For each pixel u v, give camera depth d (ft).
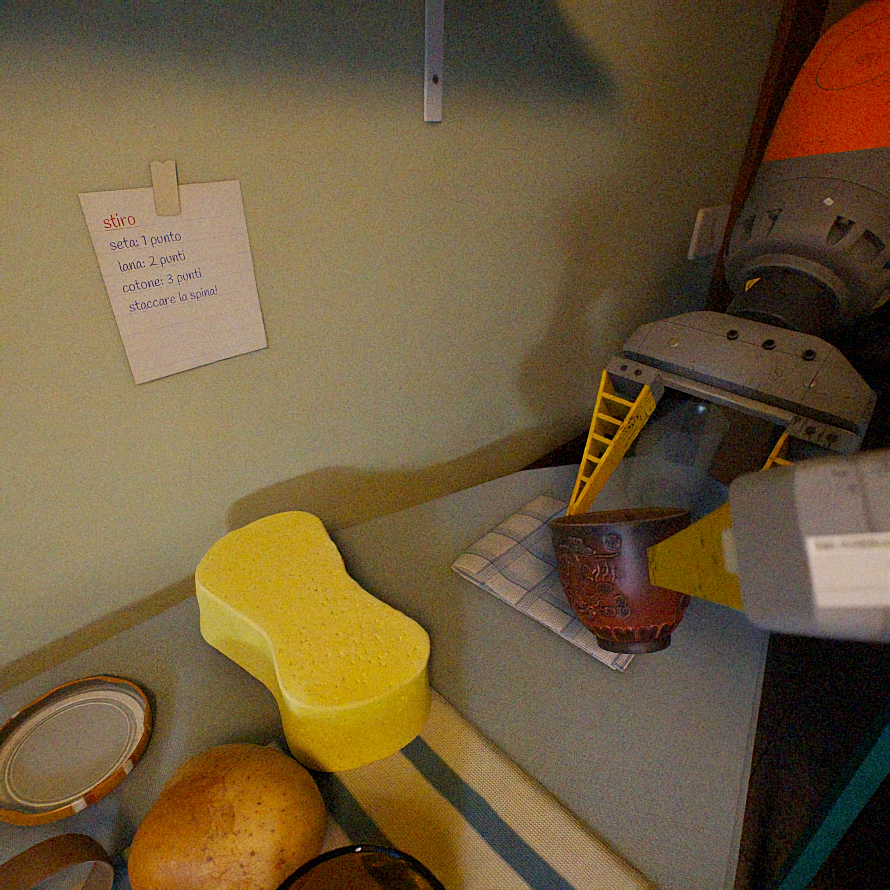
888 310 9.361
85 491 1.295
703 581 0.572
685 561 0.632
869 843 3.668
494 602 1.457
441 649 1.322
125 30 1.040
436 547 1.636
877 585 0.329
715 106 2.724
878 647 5.074
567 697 1.223
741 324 1.117
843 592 0.336
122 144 1.101
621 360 1.219
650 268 2.868
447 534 1.689
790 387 1.024
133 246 1.176
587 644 1.327
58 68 0.994
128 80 1.071
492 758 1.095
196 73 1.145
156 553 1.482
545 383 2.556
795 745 4.237
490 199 1.874
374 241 1.606
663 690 1.246
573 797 1.042
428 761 1.087
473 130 1.713
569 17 1.823
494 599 1.466
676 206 2.820
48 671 1.237
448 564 1.576
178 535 1.509
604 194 2.334
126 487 1.360
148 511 1.423
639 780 1.073
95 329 1.187
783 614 0.363
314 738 1.013
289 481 1.711
